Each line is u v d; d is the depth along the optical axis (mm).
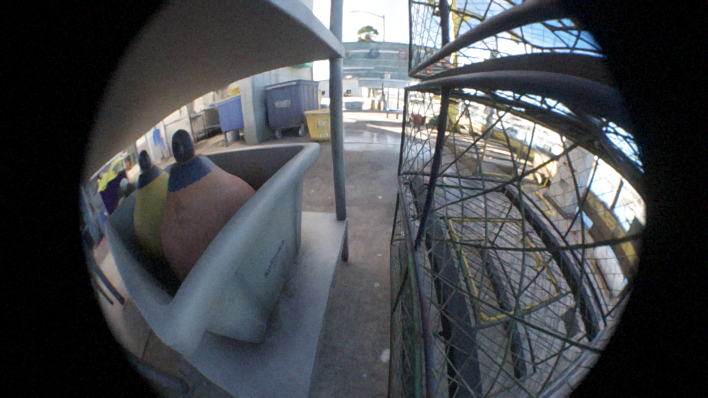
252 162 376
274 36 133
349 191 1074
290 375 184
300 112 2061
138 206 177
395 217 603
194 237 169
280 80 2360
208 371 131
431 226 342
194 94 277
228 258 121
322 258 413
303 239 464
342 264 637
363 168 1363
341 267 626
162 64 55
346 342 397
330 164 1433
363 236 762
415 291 254
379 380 300
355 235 767
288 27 118
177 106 304
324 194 1044
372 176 1247
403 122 430
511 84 56
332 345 387
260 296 229
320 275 372
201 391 130
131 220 198
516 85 53
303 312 294
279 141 2199
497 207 941
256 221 167
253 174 389
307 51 230
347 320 457
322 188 1104
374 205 955
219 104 1859
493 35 56
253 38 119
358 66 3271
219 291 104
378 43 2918
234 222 147
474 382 101
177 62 76
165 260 235
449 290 222
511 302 432
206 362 146
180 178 167
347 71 3352
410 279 276
